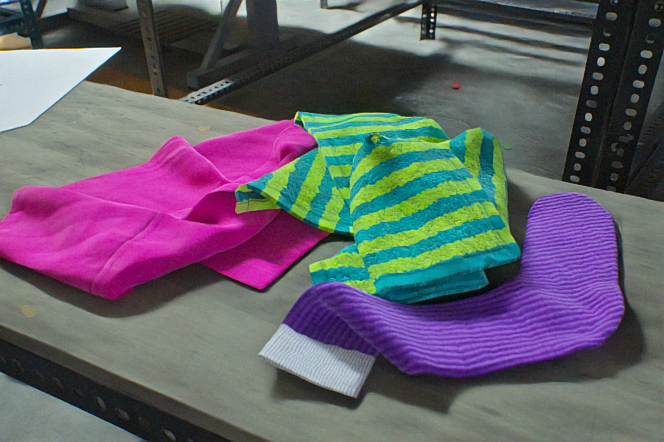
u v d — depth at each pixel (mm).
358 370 392
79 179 603
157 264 466
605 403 374
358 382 384
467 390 384
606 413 368
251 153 629
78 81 805
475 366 393
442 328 418
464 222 469
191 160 589
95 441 916
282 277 476
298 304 424
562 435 356
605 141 866
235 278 472
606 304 427
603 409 371
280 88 1983
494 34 2365
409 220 481
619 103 832
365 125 615
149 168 611
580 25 2004
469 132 562
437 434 358
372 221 484
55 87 789
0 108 739
